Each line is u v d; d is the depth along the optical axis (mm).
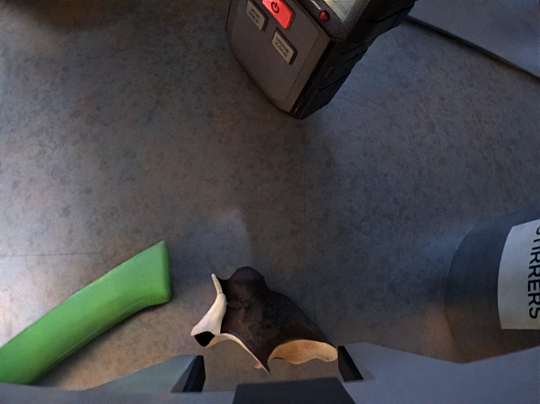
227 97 180
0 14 166
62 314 131
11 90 161
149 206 165
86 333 133
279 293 160
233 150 176
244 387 52
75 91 167
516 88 217
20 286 147
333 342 168
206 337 158
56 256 153
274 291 161
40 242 153
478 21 217
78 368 146
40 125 161
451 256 186
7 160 155
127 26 178
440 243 186
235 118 179
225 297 153
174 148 171
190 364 110
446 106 203
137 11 180
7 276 147
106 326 138
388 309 175
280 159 179
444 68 208
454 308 171
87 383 146
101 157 164
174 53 179
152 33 179
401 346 173
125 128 169
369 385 52
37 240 153
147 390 84
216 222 169
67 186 159
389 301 176
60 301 150
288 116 184
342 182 182
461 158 198
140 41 177
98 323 134
